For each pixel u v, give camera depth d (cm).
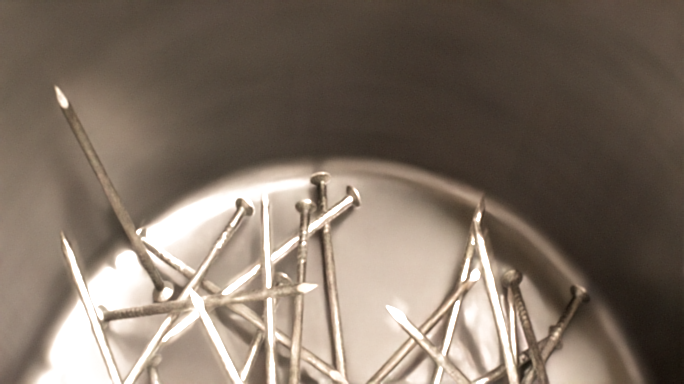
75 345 47.3
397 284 48.6
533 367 45.6
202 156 48.8
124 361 47.1
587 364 47.2
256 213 50.0
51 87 41.9
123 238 48.7
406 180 50.6
